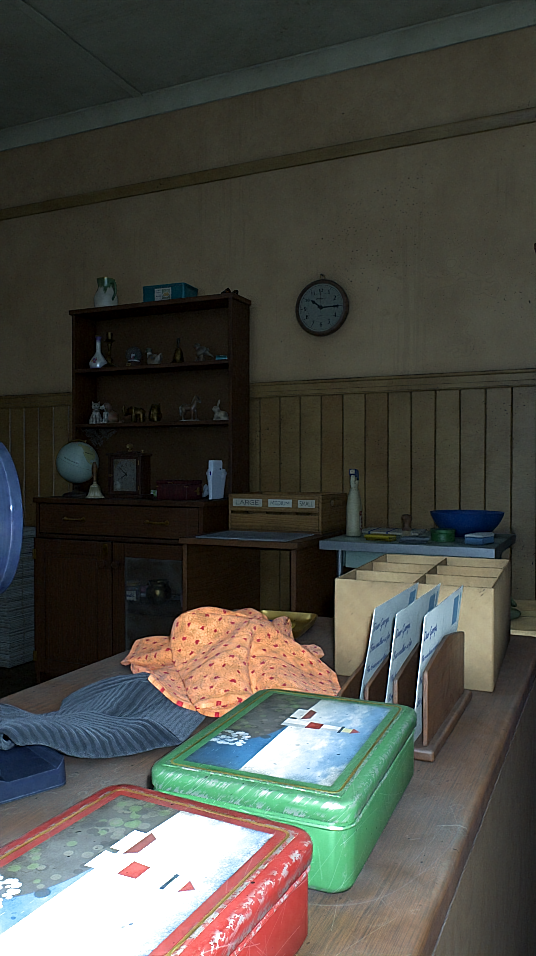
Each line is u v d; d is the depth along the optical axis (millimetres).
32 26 2969
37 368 3895
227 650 718
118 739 571
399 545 2492
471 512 2904
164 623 3548
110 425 3467
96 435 3641
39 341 3887
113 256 3680
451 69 2972
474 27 2909
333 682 756
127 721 596
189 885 309
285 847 341
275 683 701
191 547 2761
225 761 438
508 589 925
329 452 3202
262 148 3328
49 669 3296
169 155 3534
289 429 3279
